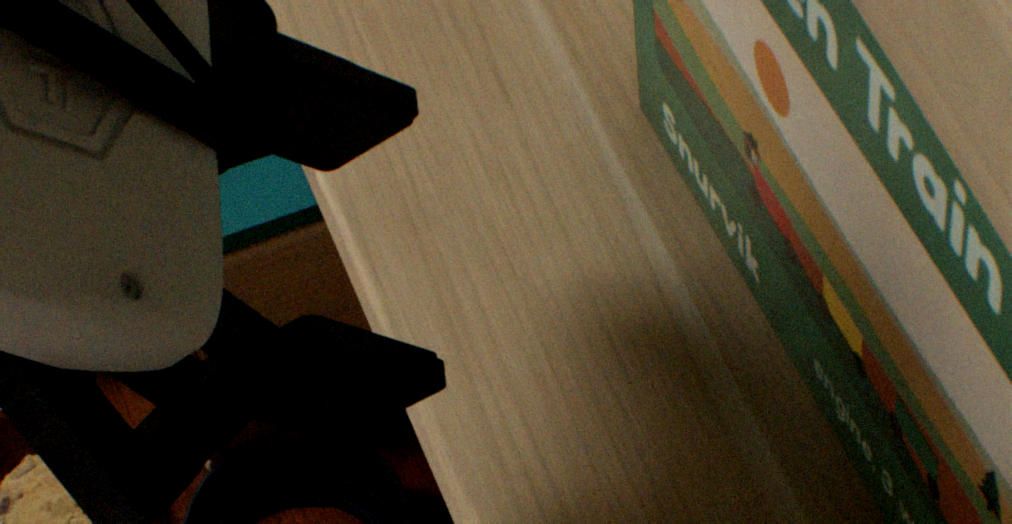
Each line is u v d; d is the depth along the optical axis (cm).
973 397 48.1
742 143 56.6
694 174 61.4
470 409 59.7
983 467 49.0
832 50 48.4
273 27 53.9
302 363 51.3
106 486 48.0
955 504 51.5
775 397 59.0
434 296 61.6
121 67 47.7
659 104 62.1
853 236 51.5
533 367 60.2
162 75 48.6
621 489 58.1
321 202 65.0
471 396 59.9
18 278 45.1
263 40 53.6
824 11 48.0
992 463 48.4
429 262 62.2
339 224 63.3
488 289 61.6
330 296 104.1
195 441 49.4
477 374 60.3
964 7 17.3
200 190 48.7
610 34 65.6
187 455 49.4
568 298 61.2
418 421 60.4
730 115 56.6
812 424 58.5
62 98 47.0
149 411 113.1
